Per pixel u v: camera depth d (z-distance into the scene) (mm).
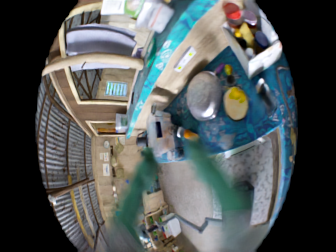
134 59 471
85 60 257
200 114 456
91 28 213
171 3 216
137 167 84
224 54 332
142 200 58
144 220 1852
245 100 192
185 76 544
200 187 1338
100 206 1338
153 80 459
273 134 325
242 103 204
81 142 1316
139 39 2389
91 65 465
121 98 2803
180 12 175
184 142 661
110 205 1587
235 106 231
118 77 2904
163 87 609
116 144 2311
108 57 358
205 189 1238
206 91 396
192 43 323
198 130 545
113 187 1700
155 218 2235
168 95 715
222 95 387
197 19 180
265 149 202
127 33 441
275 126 111
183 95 666
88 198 1046
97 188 1493
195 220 1308
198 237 1108
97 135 1846
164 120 793
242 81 269
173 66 452
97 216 1082
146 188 70
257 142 497
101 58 329
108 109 1130
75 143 1054
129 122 985
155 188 2576
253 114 233
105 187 1702
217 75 400
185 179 1695
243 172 327
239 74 277
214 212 456
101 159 1883
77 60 207
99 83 2315
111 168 2010
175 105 757
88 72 1503
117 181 1894
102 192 1584
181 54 383
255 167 253
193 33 272
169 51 314
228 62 321
